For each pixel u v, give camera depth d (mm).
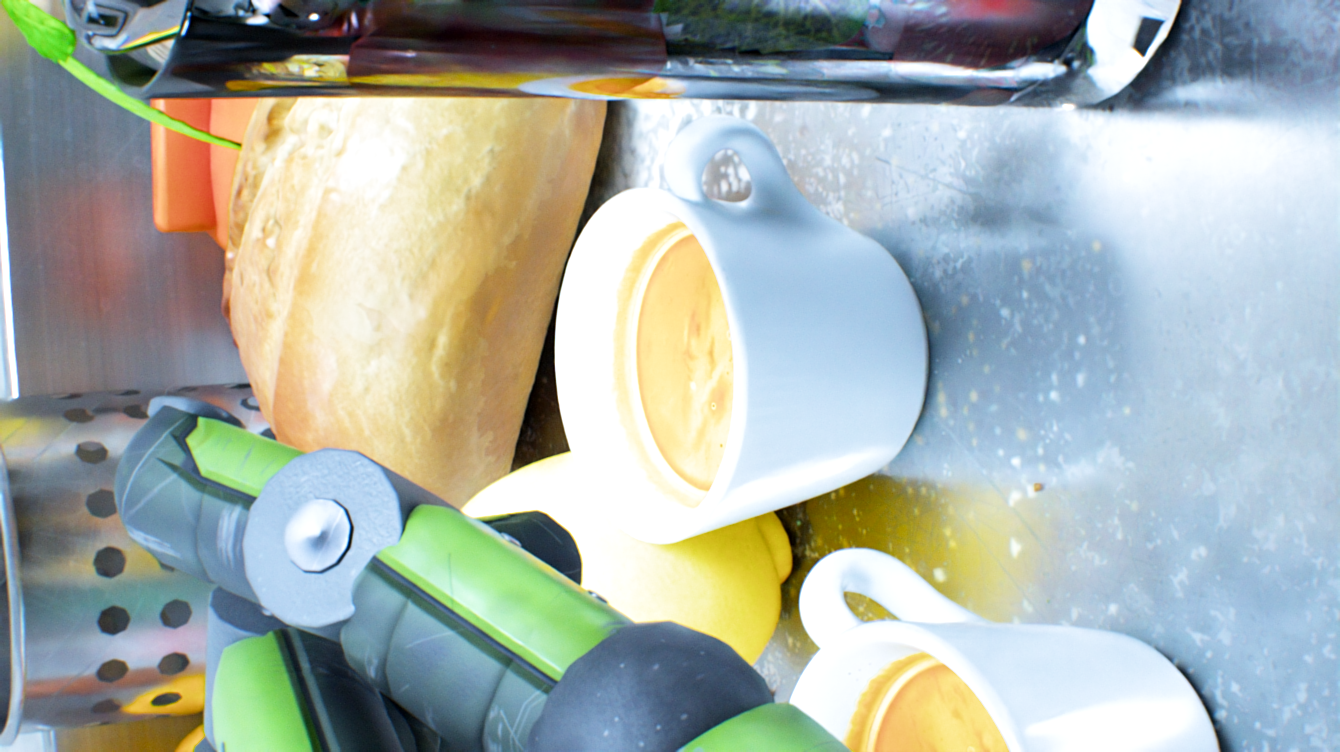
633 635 145
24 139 594
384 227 381
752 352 295
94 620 463
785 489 314
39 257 591
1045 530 304
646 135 410
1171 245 276
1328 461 251
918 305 328
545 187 390
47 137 599
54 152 599
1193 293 272
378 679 154
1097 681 257
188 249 620
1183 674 277
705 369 328
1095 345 291
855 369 311
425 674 148
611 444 344
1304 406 254
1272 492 260
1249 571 265
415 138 380
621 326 348
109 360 599
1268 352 260
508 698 144
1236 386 266
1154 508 282
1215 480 270
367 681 171
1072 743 244
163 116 227
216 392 518
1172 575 279
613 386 348
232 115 531
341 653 172
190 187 542
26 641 454
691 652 143
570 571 210
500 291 394
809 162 357
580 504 339
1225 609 269
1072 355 296
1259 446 262
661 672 140
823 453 313
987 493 316
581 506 339
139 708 490
